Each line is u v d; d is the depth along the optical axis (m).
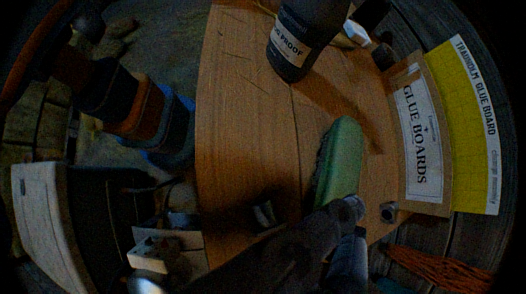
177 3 1.122
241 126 0.183
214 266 0.155
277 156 0.185
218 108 0.181
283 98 0.197
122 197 0.532
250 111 0.187
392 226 0.211
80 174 0.286
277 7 0.229
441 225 0.145
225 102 0.183
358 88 0.228
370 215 0.201
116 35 0.843
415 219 0.236
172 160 0.784
